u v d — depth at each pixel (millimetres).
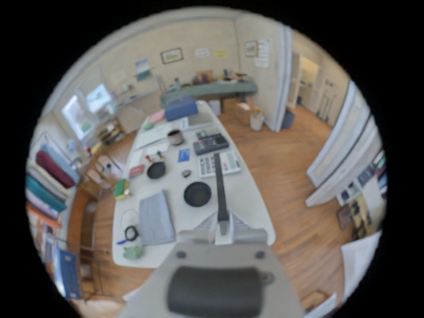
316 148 1394
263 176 1247
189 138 577
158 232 338
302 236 819
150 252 306
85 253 914
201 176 419
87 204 1427
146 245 318
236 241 74
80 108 1200
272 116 1545
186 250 63
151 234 332
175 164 488
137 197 425
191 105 661
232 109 2093
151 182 455
